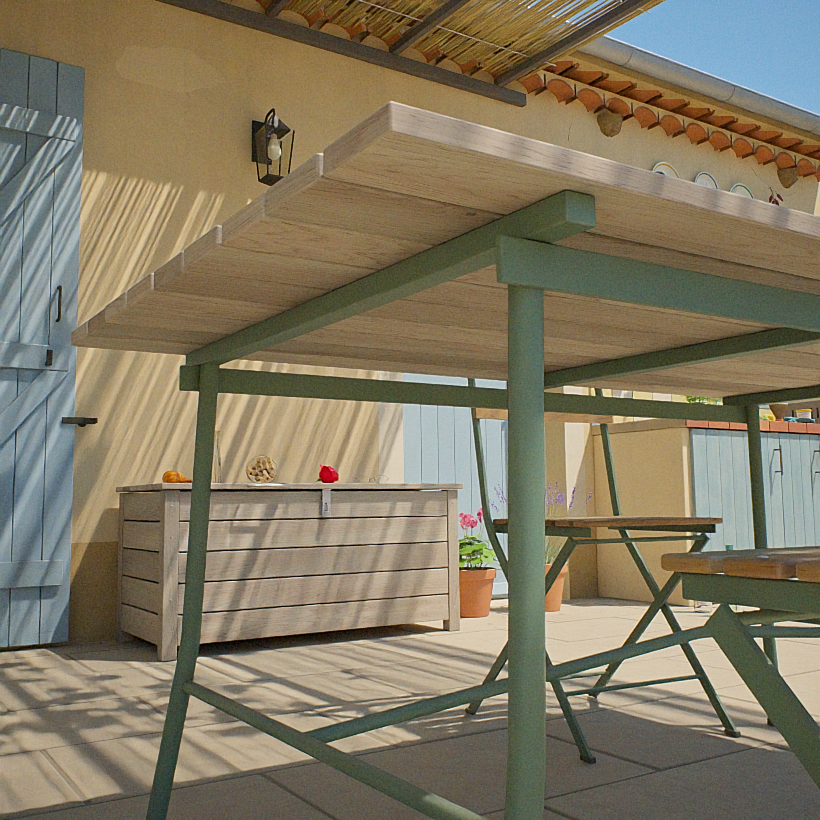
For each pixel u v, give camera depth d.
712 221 0.744
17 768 1.703
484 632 3.419
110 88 3.511
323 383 1.424
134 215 3.513
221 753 1.792
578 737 1.725
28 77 3.299
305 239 0.782
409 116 0.568
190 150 3.665
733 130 5.501
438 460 4.443
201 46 3.736
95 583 3.300
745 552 0.656
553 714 2.084
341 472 3.896
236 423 3.657
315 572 3.161
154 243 3.546
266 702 2.248
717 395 1.993
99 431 3.361
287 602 3.093
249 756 1.769
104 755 1.786
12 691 2.414
